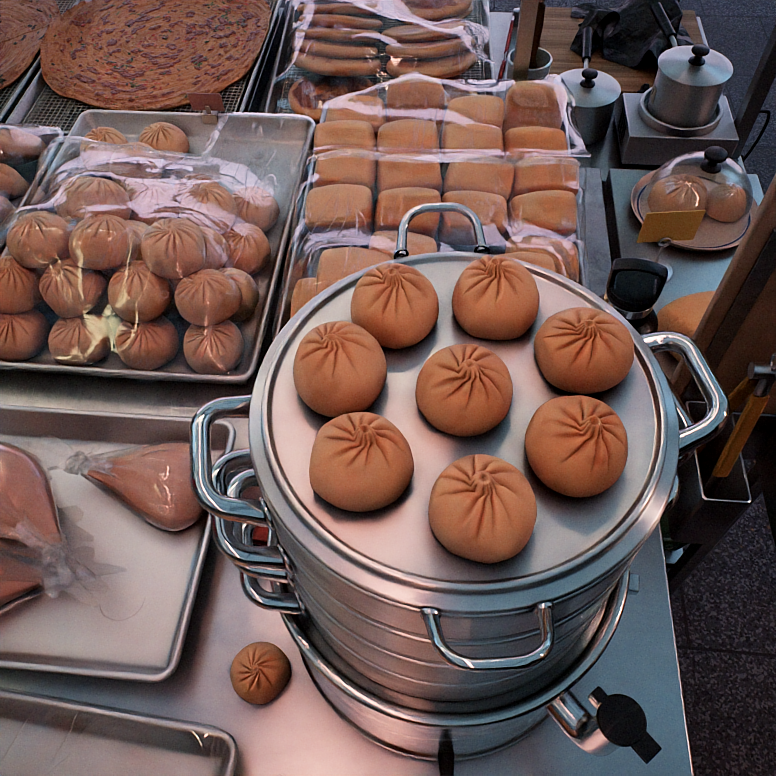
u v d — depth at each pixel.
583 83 1.261
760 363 0.708
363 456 0.389
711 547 1.225
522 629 0.413
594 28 1.399
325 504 0.412
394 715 0.535
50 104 1.401
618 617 0.572
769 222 0.653
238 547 0.470
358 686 0.548
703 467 0.938
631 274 0.697
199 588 0.786
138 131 1.249
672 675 0.721
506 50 1.454
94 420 0.872
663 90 1.183
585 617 0.470
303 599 0.548
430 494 0.413
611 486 0.413
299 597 0.563
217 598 0.779
